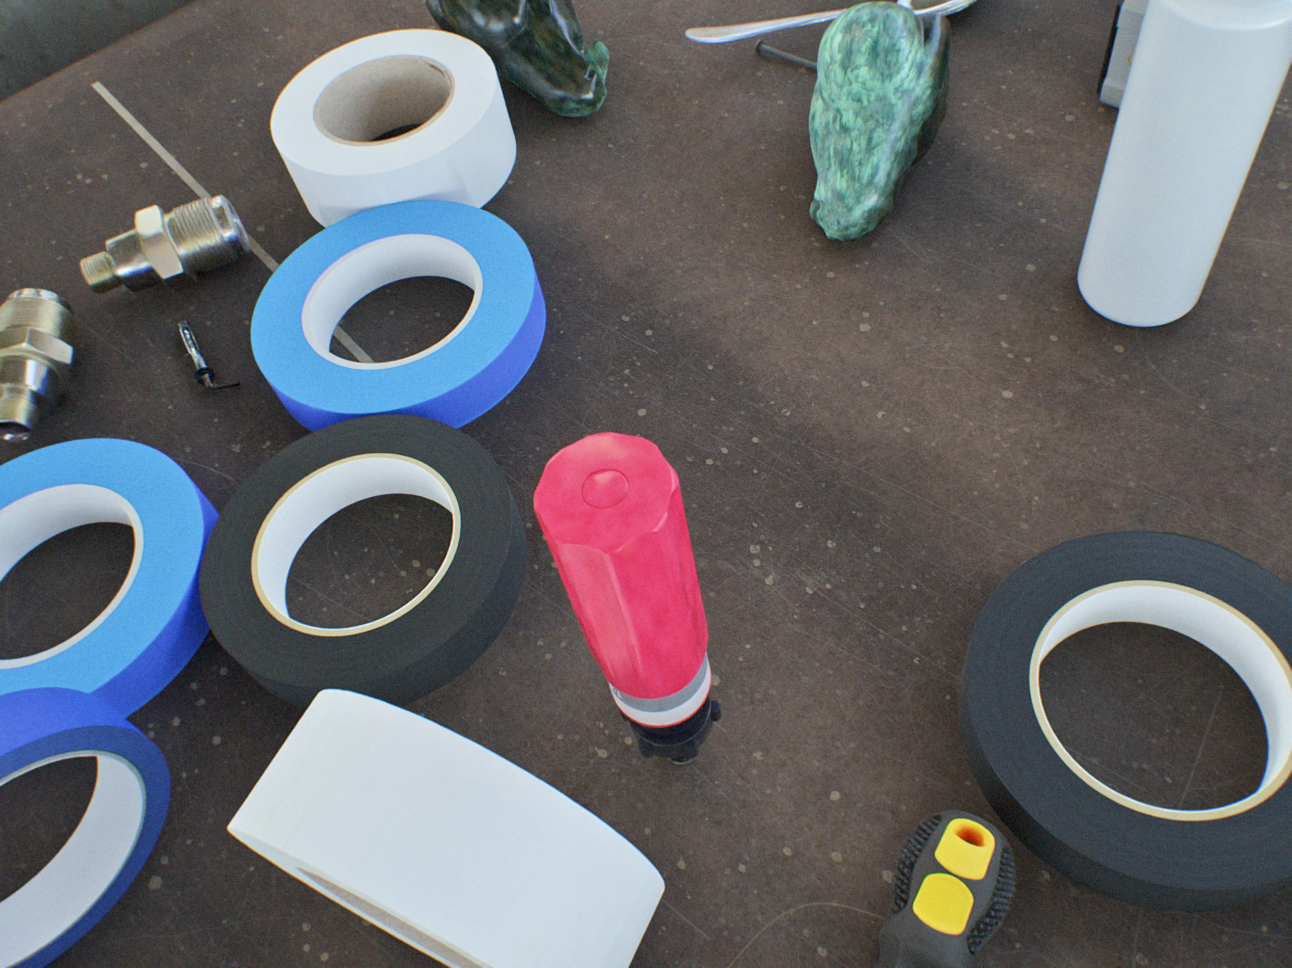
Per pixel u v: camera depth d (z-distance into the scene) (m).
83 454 0.465
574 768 0.386
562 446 0.468
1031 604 0.374
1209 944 0.331
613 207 0.550
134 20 0.848
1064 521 0.419
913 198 0.529
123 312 0.549
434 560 0.443
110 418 0.509
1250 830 0.324
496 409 0.484
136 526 0.440
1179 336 0.463
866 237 0.518
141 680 0.413
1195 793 0.357
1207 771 0.360
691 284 0.514
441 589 0.405
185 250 0.533
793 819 0.367
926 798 0.366
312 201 0.554
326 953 0.360
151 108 0.647
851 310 0.493
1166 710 0.373
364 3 0.685
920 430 0.451
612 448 0.258
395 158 0.525
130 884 0.381
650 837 0.369
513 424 0.478
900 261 0.506
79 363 0.532
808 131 0.566
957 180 0.532
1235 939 0.331
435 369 0.469
